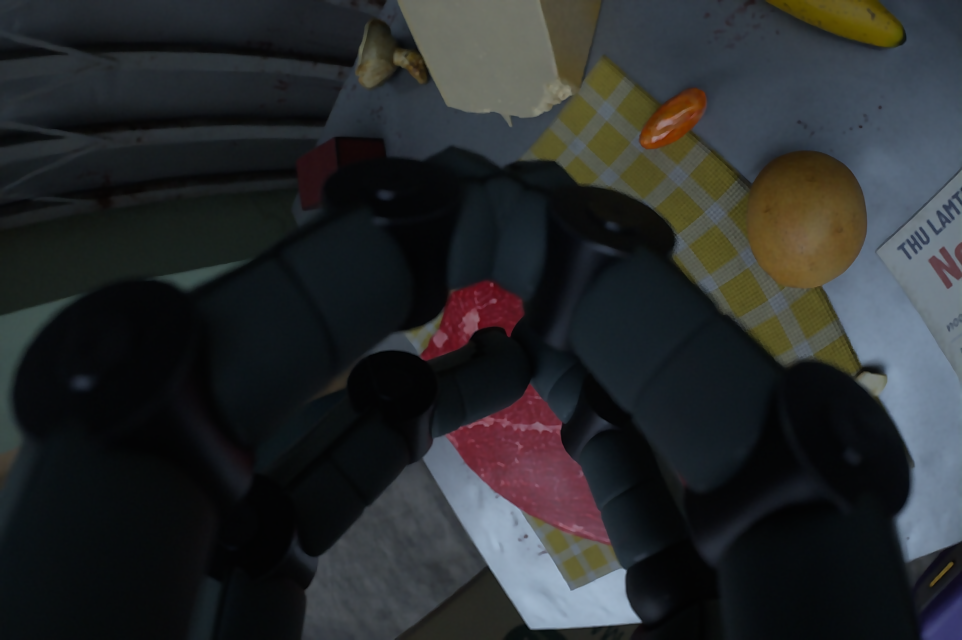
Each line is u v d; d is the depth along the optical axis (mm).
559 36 194
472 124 289
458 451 365
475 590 865
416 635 747
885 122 130
